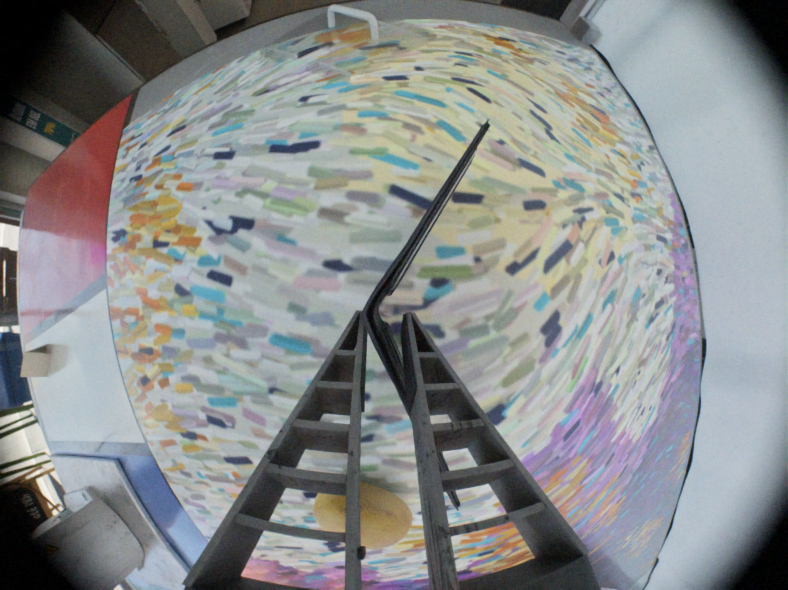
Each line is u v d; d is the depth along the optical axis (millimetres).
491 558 160
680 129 154
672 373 187
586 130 186
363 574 149
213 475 144
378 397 160
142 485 131
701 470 173
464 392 66
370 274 163
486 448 56
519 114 178
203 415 148
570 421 171
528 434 167
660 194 196
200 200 155
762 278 102
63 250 131
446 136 171
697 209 182
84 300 135
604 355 175
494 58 182
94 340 136
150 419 140
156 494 133
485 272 168
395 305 163
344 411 71
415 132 169
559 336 172
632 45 153
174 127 152
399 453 159
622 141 193
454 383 69
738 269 133
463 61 178
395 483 158
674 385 188
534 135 178
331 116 165
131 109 146
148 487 132
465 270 167
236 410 151
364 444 158
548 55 192
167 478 137
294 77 164
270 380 155
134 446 135
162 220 150
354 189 164
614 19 146
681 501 187
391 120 168
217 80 158
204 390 149
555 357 171
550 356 170
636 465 179
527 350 169
